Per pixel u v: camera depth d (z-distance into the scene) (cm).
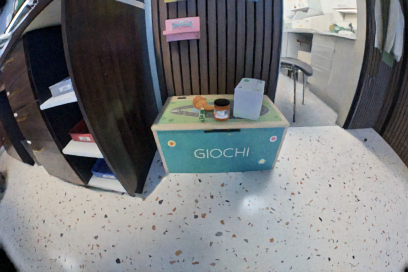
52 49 30.0
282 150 90.5
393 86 65.8
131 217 54.3
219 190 69.1
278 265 35.7
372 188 51.0
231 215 57.5
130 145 58.7
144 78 72.7
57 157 43.5
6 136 37.3
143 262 37.4
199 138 64.7
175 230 51.5
